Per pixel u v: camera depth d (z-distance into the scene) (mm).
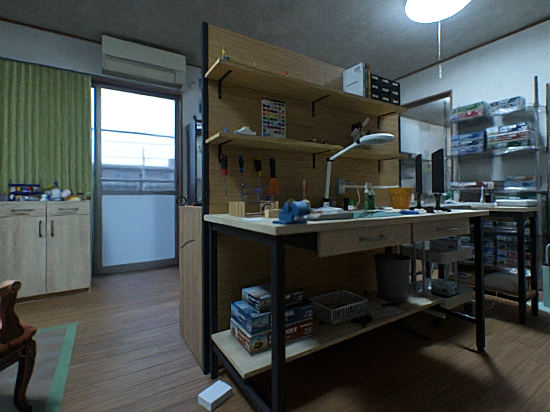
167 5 2303
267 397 1095
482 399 1081
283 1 2267
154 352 1429
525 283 1709
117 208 2976
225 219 1033
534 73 2581
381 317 1363
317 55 3137
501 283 1829
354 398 1092
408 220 1054
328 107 1662
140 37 2757
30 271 2125
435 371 1256
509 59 2739
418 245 2036
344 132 1730
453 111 2928
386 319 1341
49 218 2189
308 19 2499
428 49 3028
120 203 2992
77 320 1812
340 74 1719
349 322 1312
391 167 1972
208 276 1258
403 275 1550
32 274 2131
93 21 2502
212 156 1277
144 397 1107
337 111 1701
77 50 2730
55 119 2612
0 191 2314
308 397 1099
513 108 2489
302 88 1397
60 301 2151
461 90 3103
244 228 897
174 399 1094
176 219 3287
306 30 2664
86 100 2706
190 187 3133
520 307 1713
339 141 1706
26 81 2506
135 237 3064
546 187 2513
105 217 2917
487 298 2140
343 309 1419
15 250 2081
